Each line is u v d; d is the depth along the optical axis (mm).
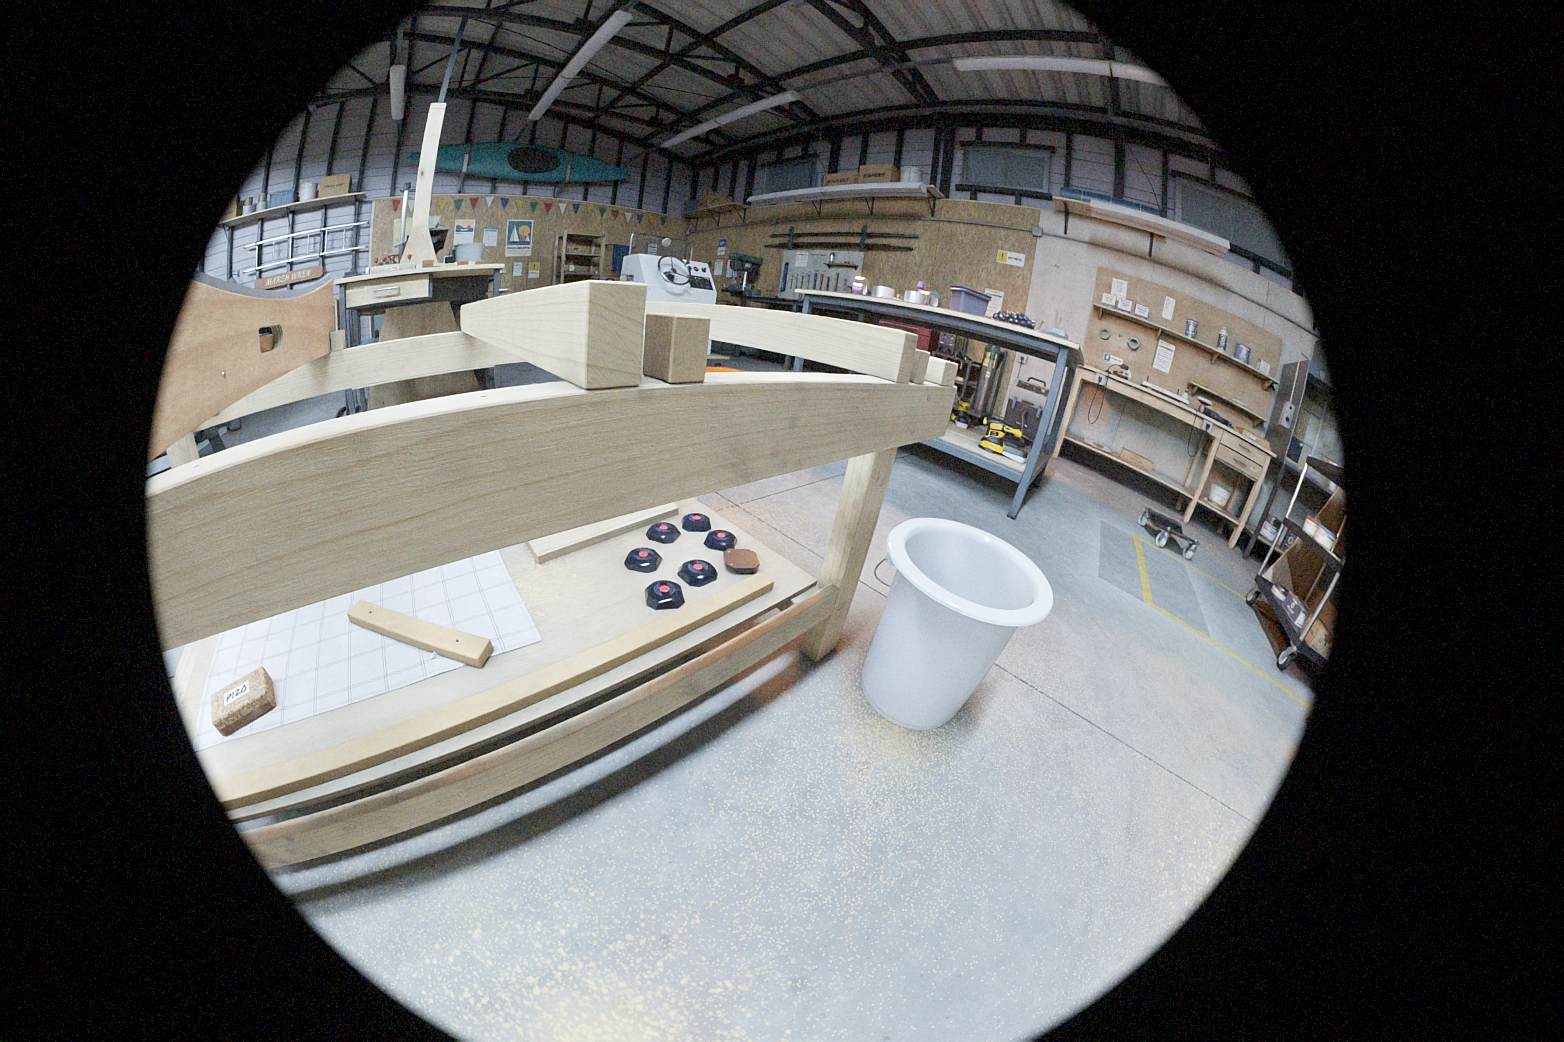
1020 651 824
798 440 370
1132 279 2238
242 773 159
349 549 149
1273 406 1456
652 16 1913
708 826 456
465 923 249
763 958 293
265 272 2241
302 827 160
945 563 721
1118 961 172
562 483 230
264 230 1934
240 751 177
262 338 249
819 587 717
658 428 262
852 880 391
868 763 568
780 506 1380
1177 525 1602
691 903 352
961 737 612
